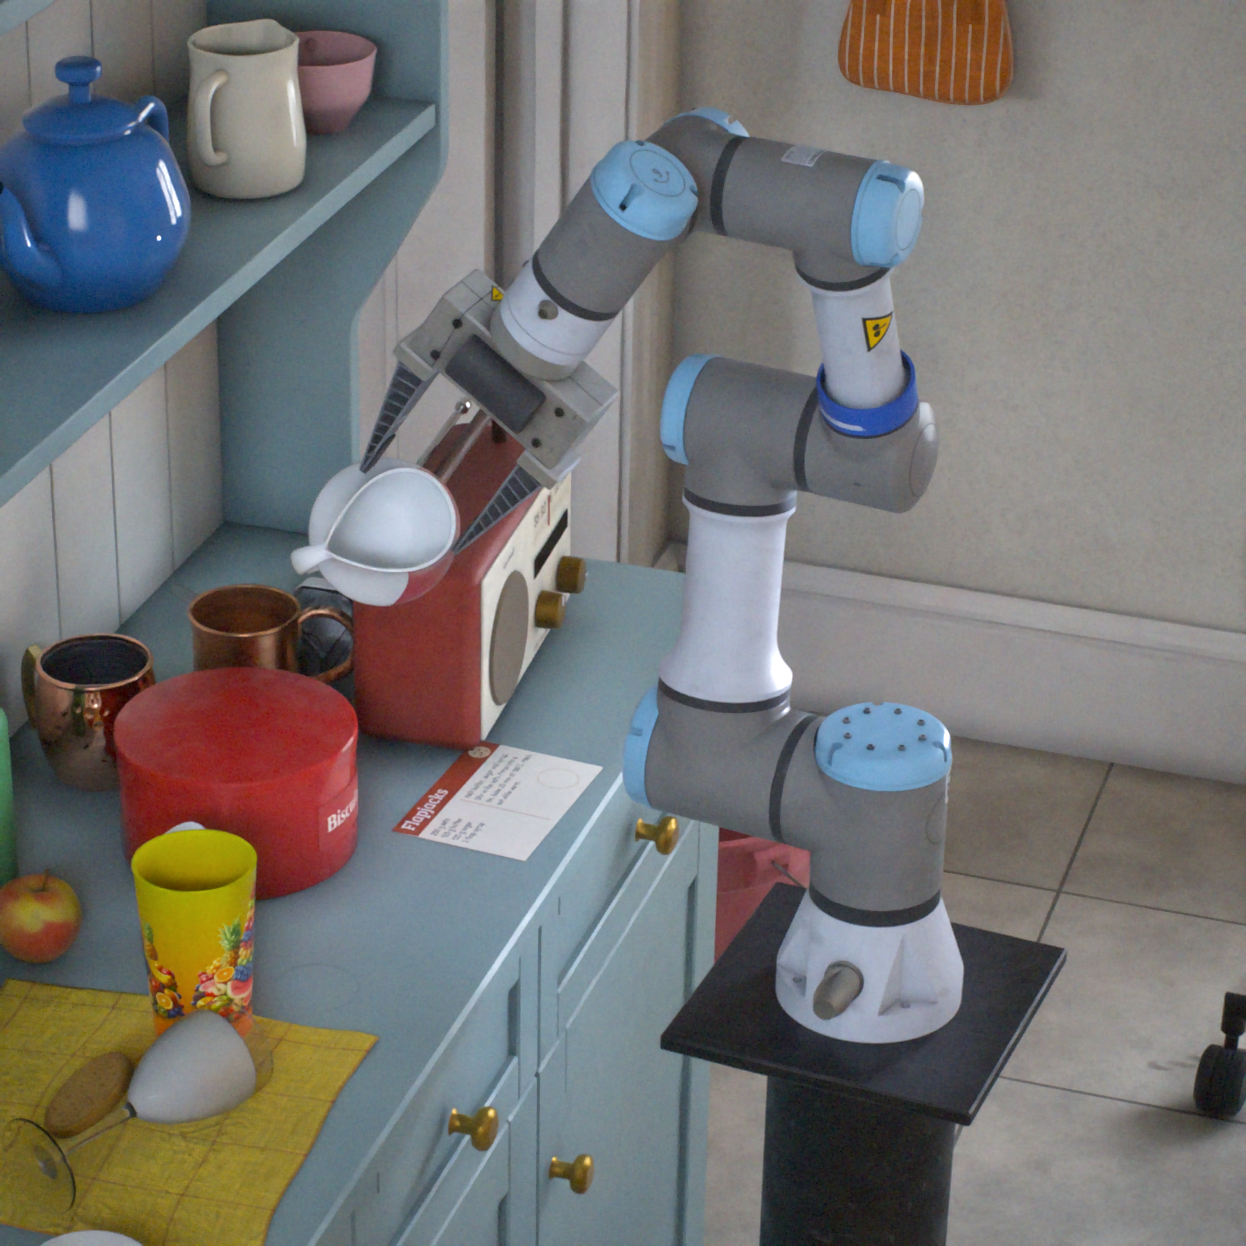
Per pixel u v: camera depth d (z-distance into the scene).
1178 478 4.284
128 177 2.333
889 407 2.219
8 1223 2.135
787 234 2.121
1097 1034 3.910
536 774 2.638
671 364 4.429
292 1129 2.229
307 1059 2.300
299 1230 2.138
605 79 4.058
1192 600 4.349
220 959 2.273
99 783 2.587
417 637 2.610
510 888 2.495
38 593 2.678
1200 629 4.354
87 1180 2.177
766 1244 2.509
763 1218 2.509
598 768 2.647
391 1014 2.350
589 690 2.758
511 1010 2.531
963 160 4.194
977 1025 2.400
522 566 2.694
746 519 2.311
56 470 2.674
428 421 4.273
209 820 2.441
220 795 2.429
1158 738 4.421
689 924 3.002
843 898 2.358
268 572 2.930
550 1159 2.673
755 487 2.303
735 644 2.349
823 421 2.255
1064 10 4.073
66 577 2.722
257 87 2.538
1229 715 4.376
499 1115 2.522
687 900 2.986
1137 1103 3.792
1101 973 4.021
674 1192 3.112
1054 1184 3.660
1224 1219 3.609
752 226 2.130
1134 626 4.376
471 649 2.607
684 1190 3.127
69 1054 2.299
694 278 4.373
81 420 2.243
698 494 2.319
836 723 2.350
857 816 2.325
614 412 4.243
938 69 4.093
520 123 4.116
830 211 2.100
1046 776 4.423
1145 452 4.283
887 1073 2.348
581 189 2.092
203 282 2.433
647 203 2.057
